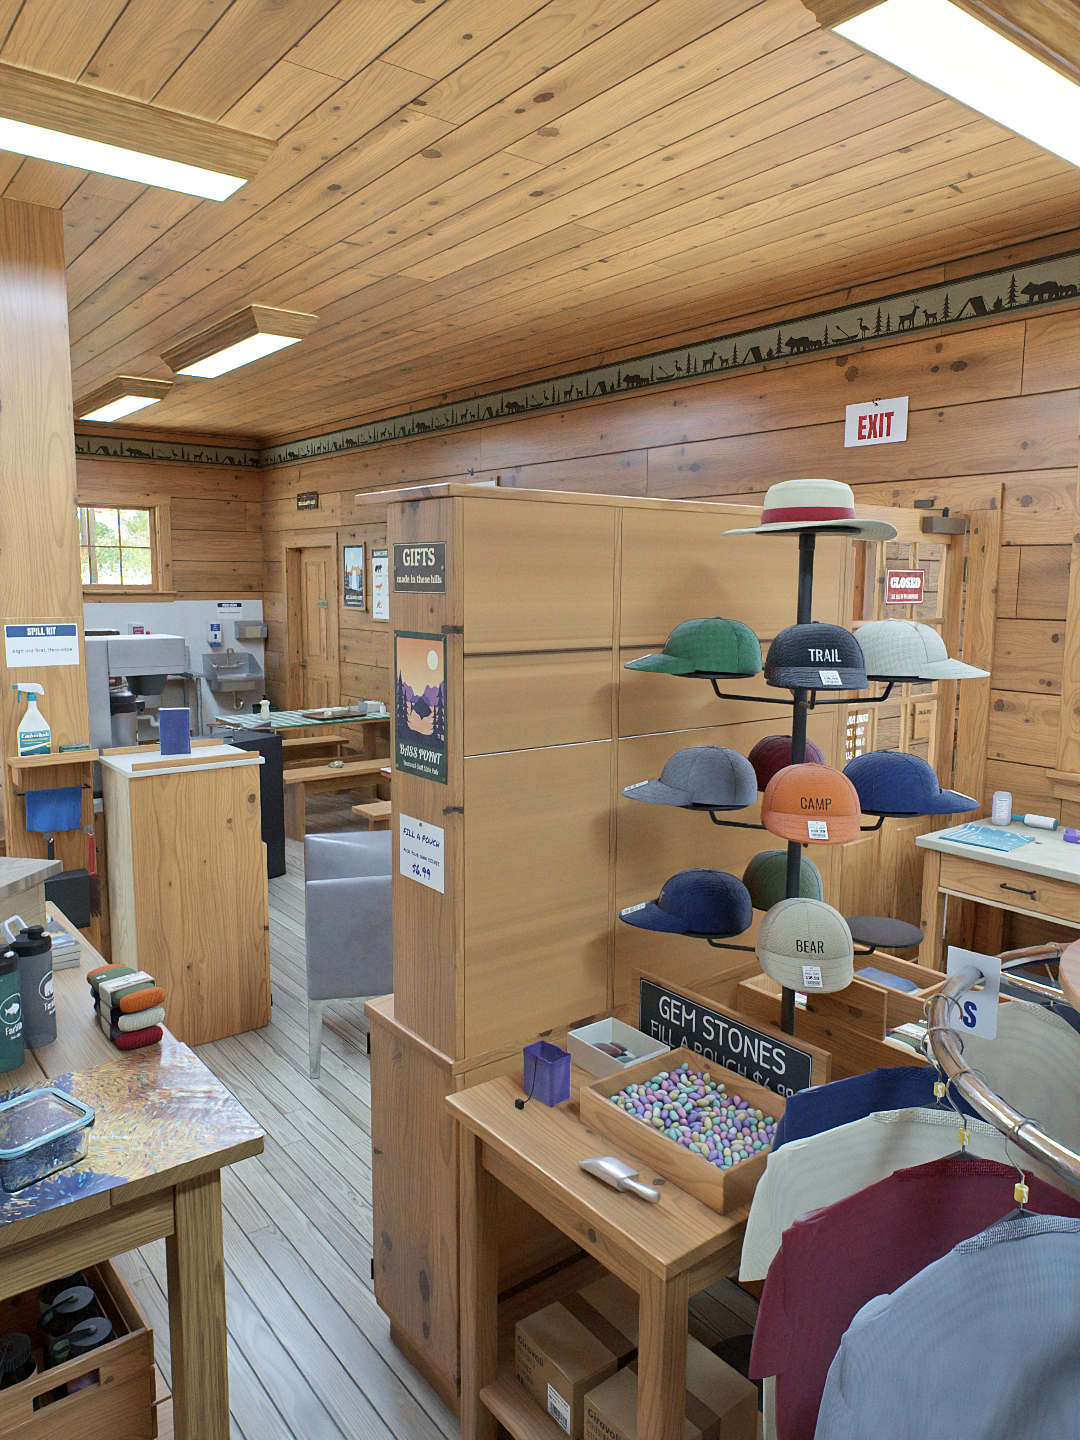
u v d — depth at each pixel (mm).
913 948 4050
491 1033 2035
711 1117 1814
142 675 4049
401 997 2145
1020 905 3353
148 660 4009
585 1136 1798
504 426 6360
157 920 3671
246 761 3808
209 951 3806
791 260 4043
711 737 2345
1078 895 3200
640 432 5402
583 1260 2271
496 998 2033
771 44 2414
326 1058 3721
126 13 2301
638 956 2274
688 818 2327
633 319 4978
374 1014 2229
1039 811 3848
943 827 4095
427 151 3034
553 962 2118
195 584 9178
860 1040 2171
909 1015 2381
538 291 4504
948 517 3784
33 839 3686
